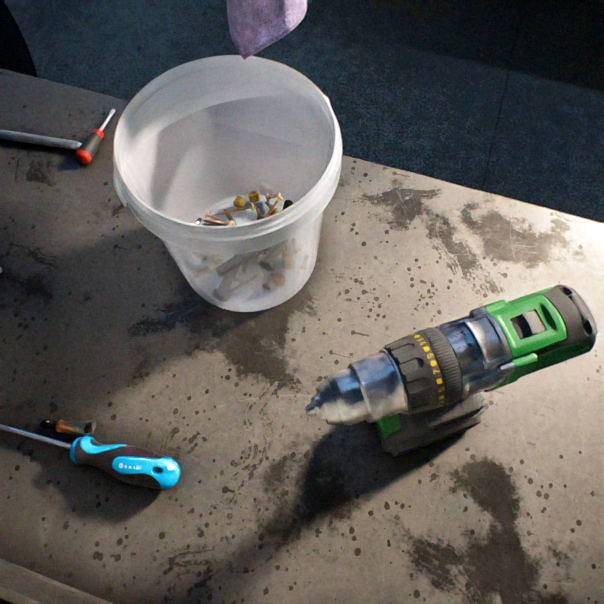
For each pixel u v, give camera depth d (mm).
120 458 520
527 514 533
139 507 534
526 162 1850
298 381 590
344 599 501
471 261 653
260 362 598
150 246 660
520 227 674
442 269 648
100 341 608
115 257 654
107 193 693
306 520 530
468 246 662
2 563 494
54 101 760
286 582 507
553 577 509
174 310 624
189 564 513
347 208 685
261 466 552
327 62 2046
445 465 553
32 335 611
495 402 580
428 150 1869
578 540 523
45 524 527
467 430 568
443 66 2041
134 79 2006
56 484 543
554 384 589
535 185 1809
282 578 508
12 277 642
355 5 2184
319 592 504
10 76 781
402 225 674
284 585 506
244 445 560
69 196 691
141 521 529
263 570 511
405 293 635
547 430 568
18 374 591
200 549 519
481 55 2067
